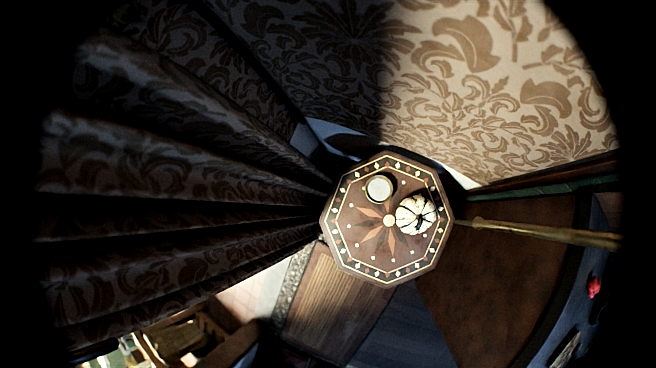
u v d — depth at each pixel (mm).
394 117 355
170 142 136
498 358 173
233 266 333
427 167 450
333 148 879
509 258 306
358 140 627
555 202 174
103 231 79
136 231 122
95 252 76
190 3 83
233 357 780
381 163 482
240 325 1282
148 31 66
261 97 372
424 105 264
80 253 53
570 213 120
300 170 612
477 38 82
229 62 237
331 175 1091
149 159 139
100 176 72
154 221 157
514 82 97
